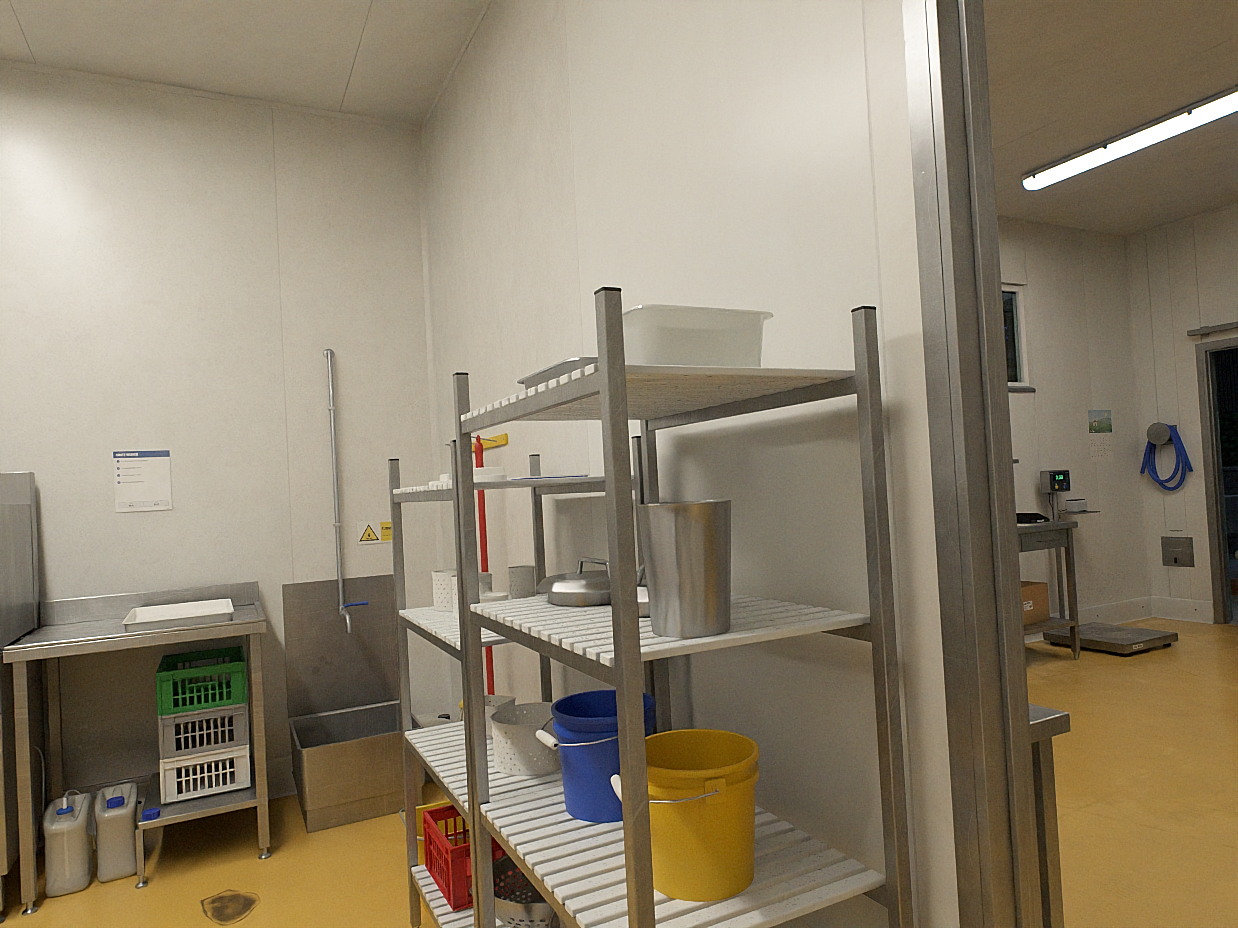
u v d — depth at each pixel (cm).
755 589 166.0
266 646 361.6
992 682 118.3
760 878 129.8
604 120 220.1
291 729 345.8
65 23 305.1
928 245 122.2
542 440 271.6
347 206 386.1
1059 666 515.7
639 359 147.0
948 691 122.1
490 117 307.6
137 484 341.3
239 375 361.4
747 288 164.4
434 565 397.5
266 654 361.4
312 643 370.0
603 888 130.8
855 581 139.6
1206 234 617.1
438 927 207.1
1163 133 442.3
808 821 153.6
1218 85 407.7
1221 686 451.5
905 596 129.5
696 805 122.8
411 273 398.6
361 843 305.5
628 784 103.1
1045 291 621.2
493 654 331.0
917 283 124.8
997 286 122.6
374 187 392.3
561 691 265.0
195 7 299.6
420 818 271.8
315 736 362.8
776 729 161.4
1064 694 452.5
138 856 279.4
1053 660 532.4
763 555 163.1
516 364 292.0
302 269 375.5
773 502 159.4
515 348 292.3
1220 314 610.7
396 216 396.5
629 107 206.9
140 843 279.8
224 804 292.8
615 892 127.8
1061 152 484.2
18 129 328.1
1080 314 639.7
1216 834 275.3
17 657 264.2
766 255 158.4
